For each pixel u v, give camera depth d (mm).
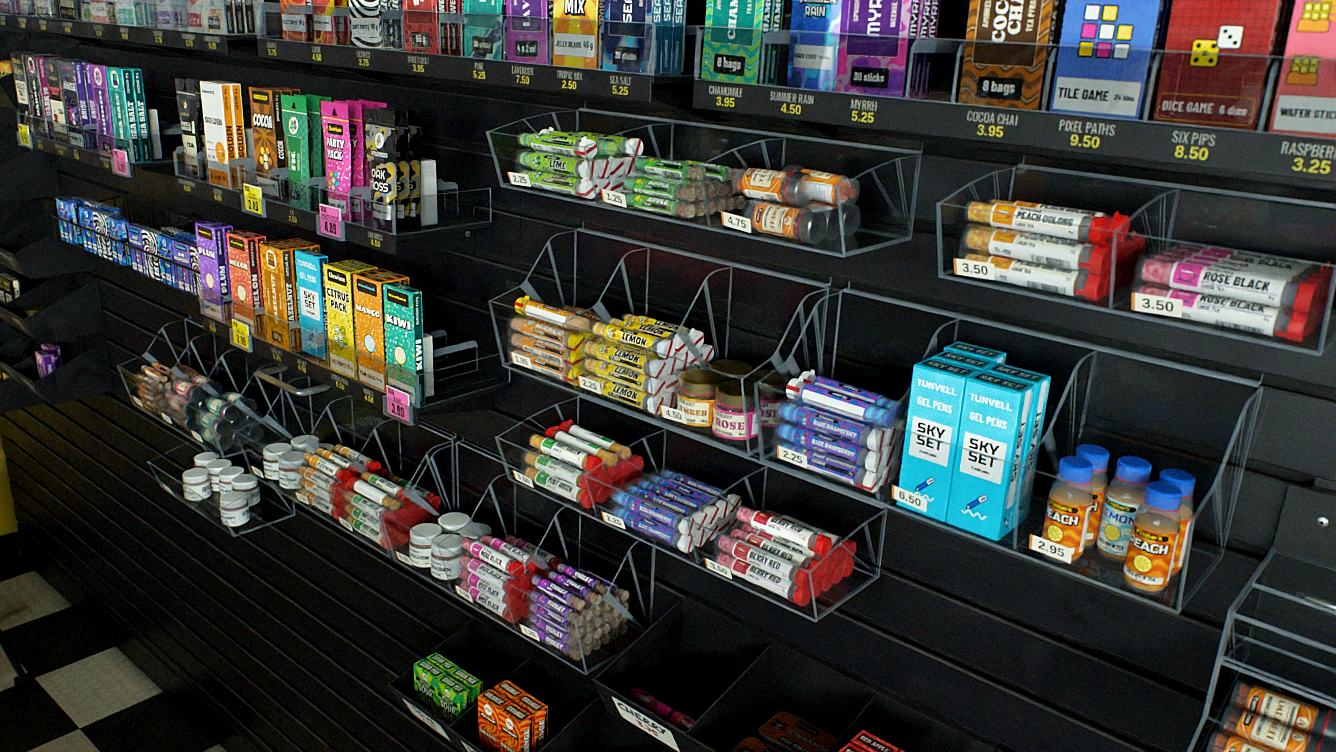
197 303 2148
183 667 2656
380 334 1423
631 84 1024
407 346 1387
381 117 1329
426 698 1619
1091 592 1004
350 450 1773
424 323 1634
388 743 2016
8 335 2755
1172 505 823
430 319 1621
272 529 2146
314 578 2070
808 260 1135
